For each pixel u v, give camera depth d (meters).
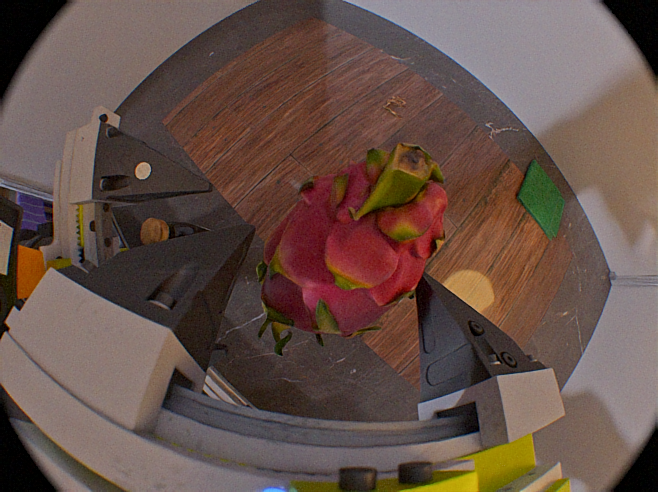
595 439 0.139
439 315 0.082
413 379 0.308
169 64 0.358
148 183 0.082
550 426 0.259
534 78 0.246
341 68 0.349
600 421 0.156
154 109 0.345
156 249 0.054
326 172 0.331
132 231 0.324
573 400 0.253
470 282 0.320
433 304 0.088
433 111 0.343
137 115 0.345
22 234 0.066
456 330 0.070
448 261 0.323
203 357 0.055
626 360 0.179
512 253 0.325
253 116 0.339
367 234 0.070
